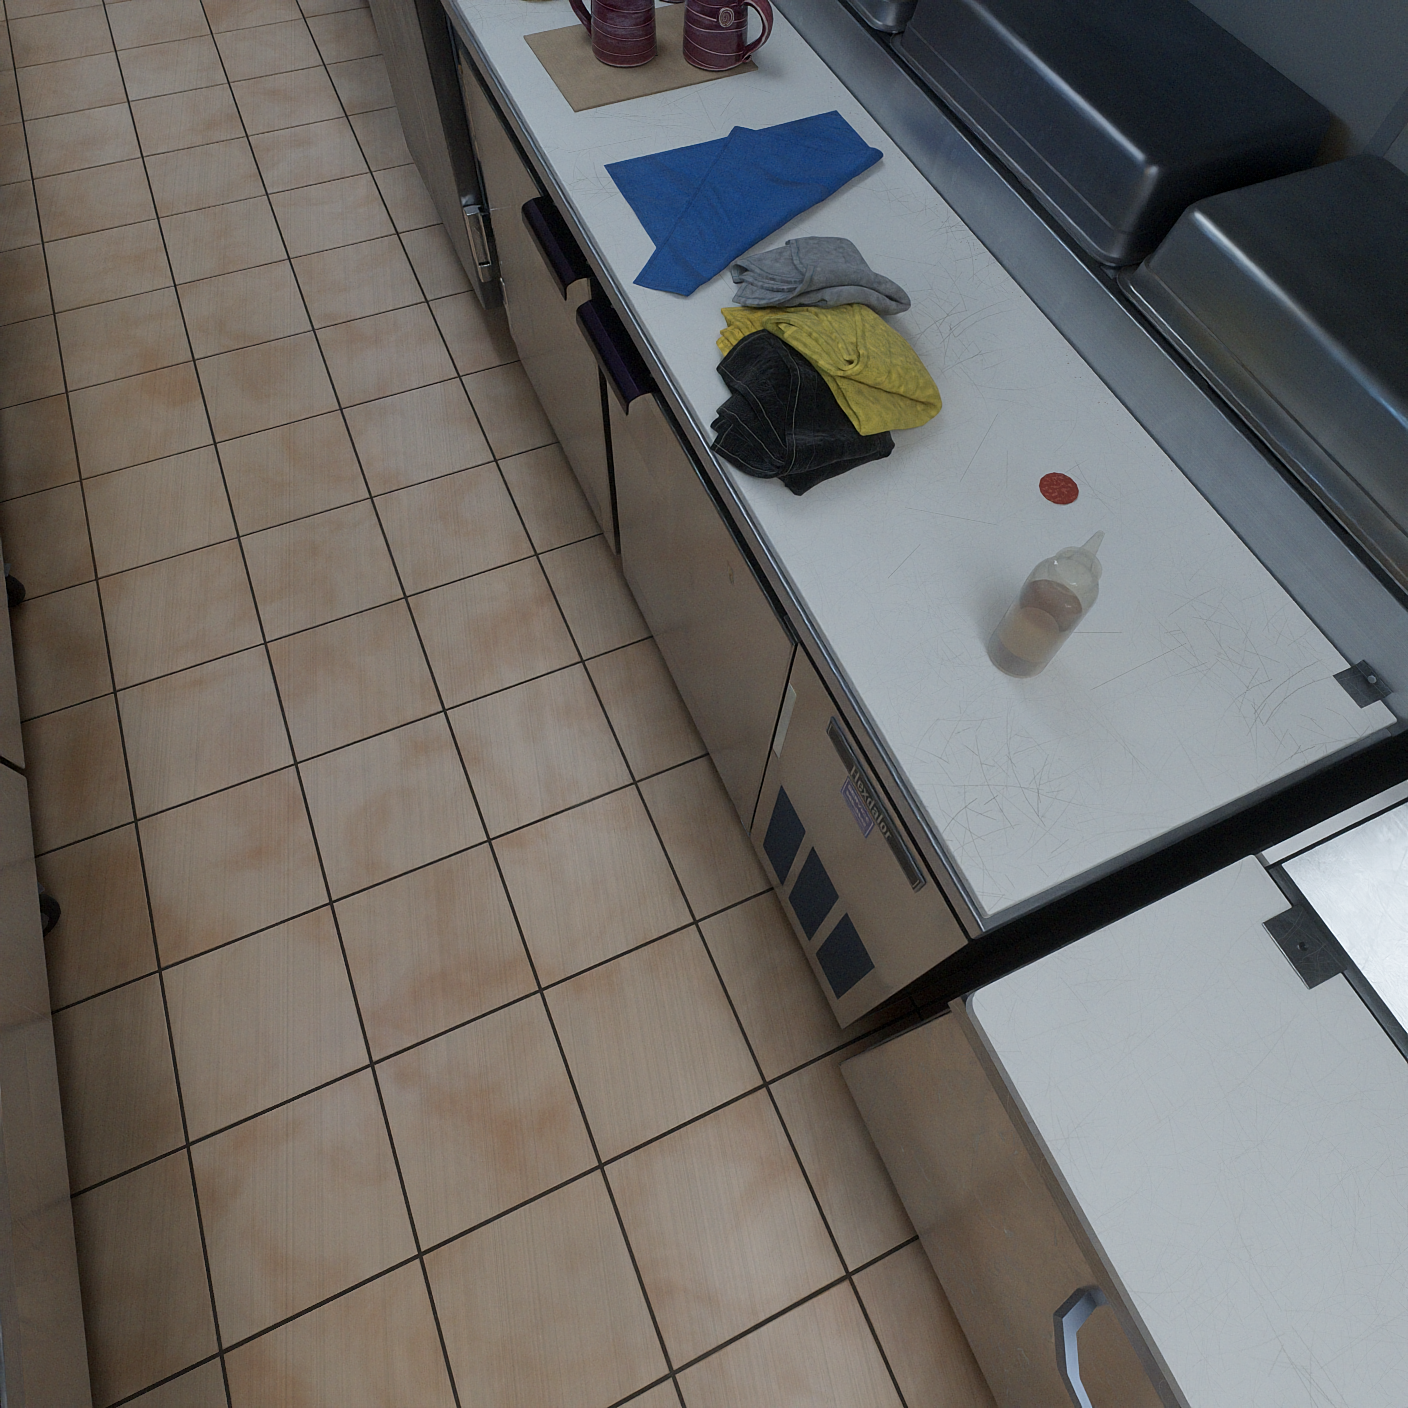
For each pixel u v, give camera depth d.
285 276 2.404
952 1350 1.354
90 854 1.655
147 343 2.268
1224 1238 0.643
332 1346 1.327
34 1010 1.311
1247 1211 0.651
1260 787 0.819
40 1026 1.310
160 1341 1.321
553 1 1.390
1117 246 1.008
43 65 2.812
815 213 1.171
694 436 1.018
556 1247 1.396
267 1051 1.511
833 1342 1.353
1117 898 1.693
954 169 1.168
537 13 1.372
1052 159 1.047
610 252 1.119
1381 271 0.869
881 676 0.849
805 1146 1.476
